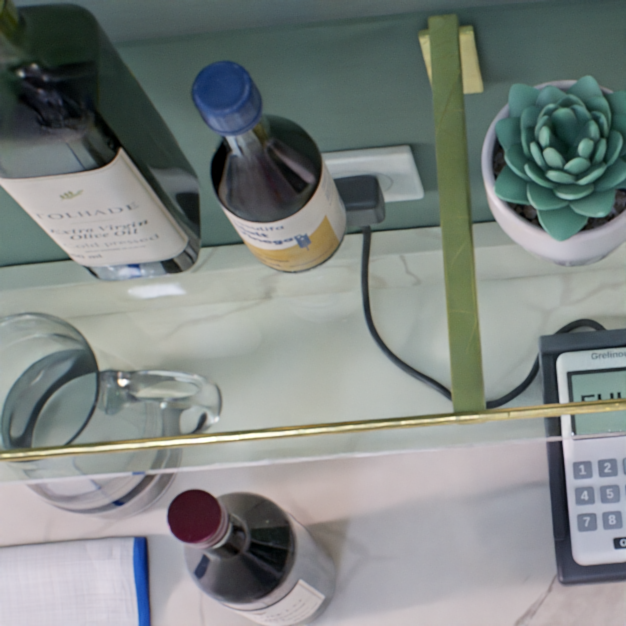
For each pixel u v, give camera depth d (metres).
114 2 0.885
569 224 0.815
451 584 1.291
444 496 1.306
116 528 1.304
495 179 0.847
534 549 1.296
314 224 0.832
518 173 0.815
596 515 1.255
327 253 0.874
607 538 1.251
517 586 1.290
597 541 1.251
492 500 1.305
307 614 1.241
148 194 0.787
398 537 1.300
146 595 1.287
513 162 0.812
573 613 1.285
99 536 1.303
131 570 1.283
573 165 0.798
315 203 0.815
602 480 1.261
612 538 1.251
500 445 1.315
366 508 1.305
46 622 1.282
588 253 0.841
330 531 1.302
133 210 0.788
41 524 1.306
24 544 1.302
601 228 0.822
